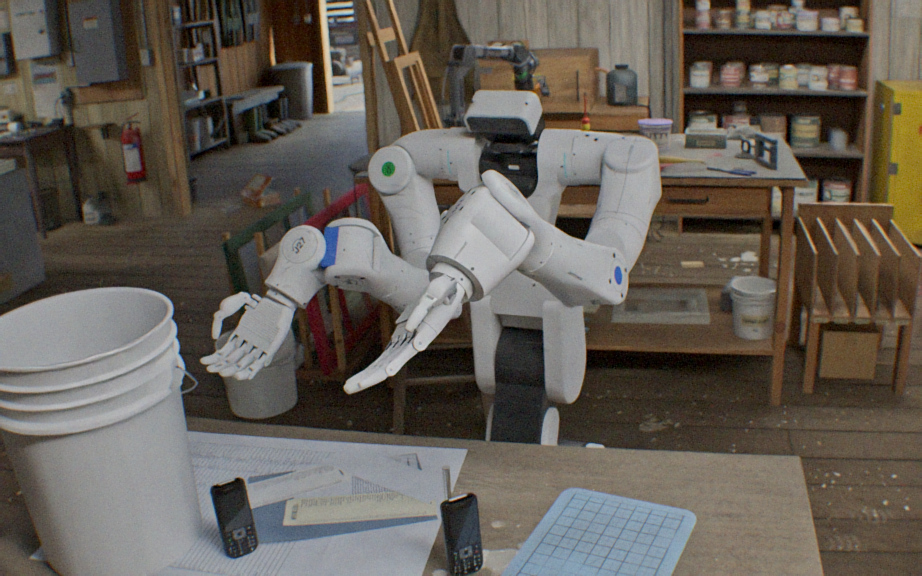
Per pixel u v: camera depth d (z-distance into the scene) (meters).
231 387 3.276
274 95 9.910
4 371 1.064
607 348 3.241
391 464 1.497
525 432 1.764
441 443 1.562
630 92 4.825
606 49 5.245
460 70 3.173
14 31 5.947
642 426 3.087
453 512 1.168
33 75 6.205
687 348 3.170
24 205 4.882
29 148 5.772
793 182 2.831
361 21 5.507
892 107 4.495
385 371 0.925
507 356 1.772
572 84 4.665
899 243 3.232
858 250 3.322
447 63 3.180
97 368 1.087
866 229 3.431
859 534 2.378
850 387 3.241
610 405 3.251
